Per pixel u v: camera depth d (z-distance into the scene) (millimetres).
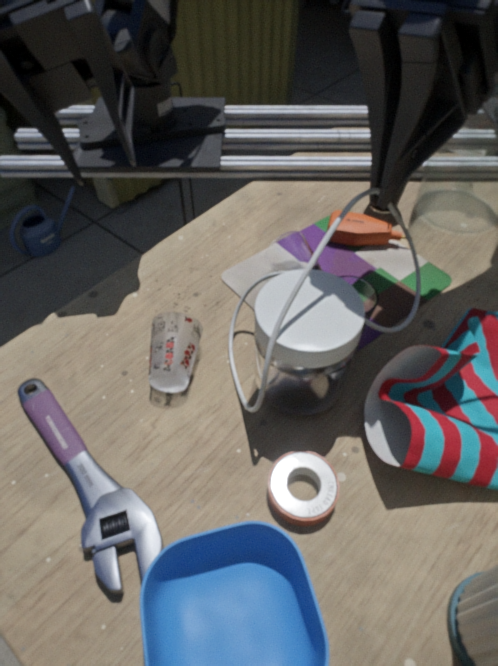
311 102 2637
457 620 286
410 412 335
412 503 341
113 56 390
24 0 338
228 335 443
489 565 315
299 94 2702
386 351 431
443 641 287
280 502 327
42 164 600
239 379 411
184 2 1678
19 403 396
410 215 562
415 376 382
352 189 597
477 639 259
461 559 317
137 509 325
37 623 293
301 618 283
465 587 293
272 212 566
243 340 439
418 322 453
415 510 338
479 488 349
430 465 320
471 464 327
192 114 651
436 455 319
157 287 484
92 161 591
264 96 2282
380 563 316
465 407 380
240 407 393
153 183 2014
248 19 1934
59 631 291
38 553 320
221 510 338
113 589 293
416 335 443
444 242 530
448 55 256
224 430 379
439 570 313
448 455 322
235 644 282
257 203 578
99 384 408
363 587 306
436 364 338
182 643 281
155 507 340
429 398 394
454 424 339
